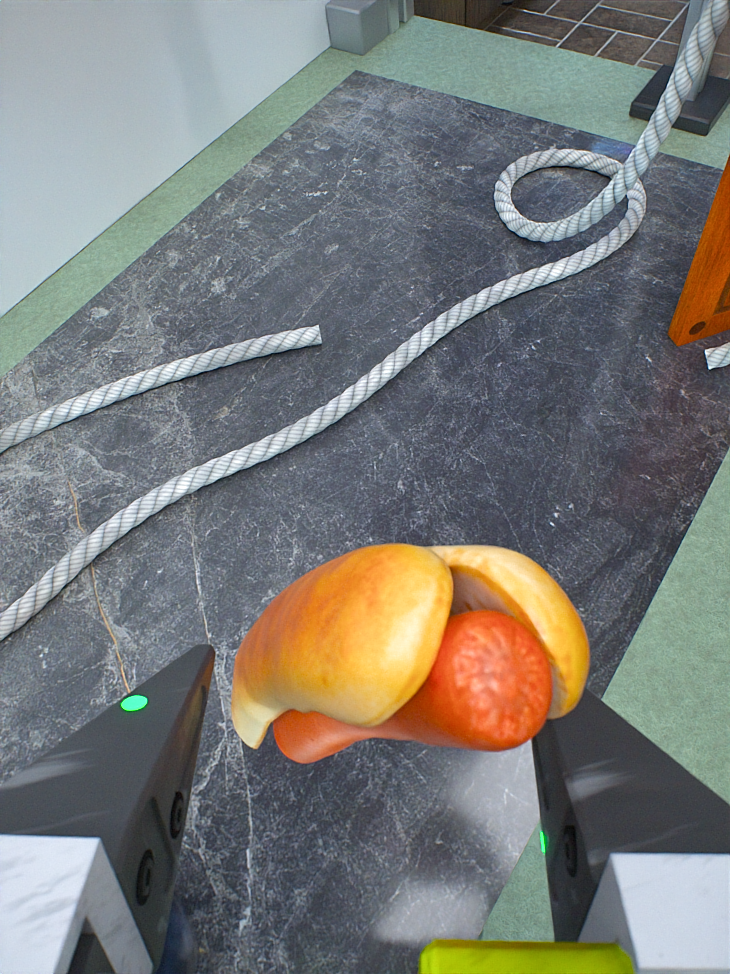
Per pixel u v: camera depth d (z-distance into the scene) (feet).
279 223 1.642
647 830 0.353
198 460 1.303
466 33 2.027
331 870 0.929
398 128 1.800
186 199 1.730
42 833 0.349
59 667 1.114
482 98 1.843
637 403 1.279
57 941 0.278
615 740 0.421
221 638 1.115
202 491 1.265
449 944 0.252
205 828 0.970
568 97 1.811
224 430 1.334
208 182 1.758
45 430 1.375
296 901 0.913
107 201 1.662
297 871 0.932
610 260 1.478
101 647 1.125
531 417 1.284
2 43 1.313
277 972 0.874
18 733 1.064
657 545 1.130
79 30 1.424
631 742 0.419
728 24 7.395
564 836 0.383
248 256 1.590
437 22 2.076
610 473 1.208
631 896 0.297
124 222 1.705
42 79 1.406
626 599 1.087
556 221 1.558
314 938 0.890
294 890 0.920
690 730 0.982
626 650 1.046
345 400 1.299
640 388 1.296
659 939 0.283
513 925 0.880
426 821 0.950
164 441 1.333
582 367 1.335
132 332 1.496
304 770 0.999
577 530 1.157
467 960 0.246
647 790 0.380
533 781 0.963
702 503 1.165
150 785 0.383
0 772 1.035
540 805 0.451
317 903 0.910
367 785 0.981
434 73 1.929
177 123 1.729
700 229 1.504
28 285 1.586
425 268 1.516
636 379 1.308
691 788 0.382
